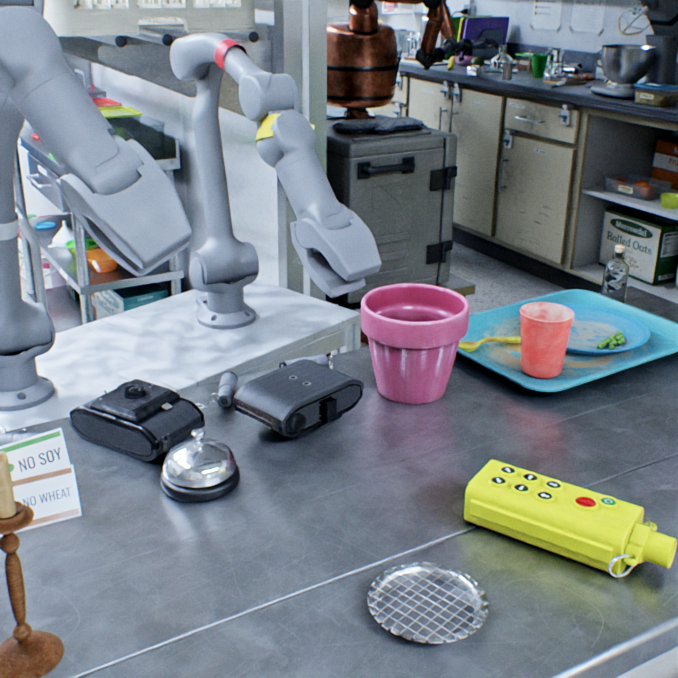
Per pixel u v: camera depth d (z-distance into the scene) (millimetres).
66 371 1420
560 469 1028
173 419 1048
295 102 1352
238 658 747
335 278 1321
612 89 3764
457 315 1124
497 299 4136
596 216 4149
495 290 4247
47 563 861
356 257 1279
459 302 1189
